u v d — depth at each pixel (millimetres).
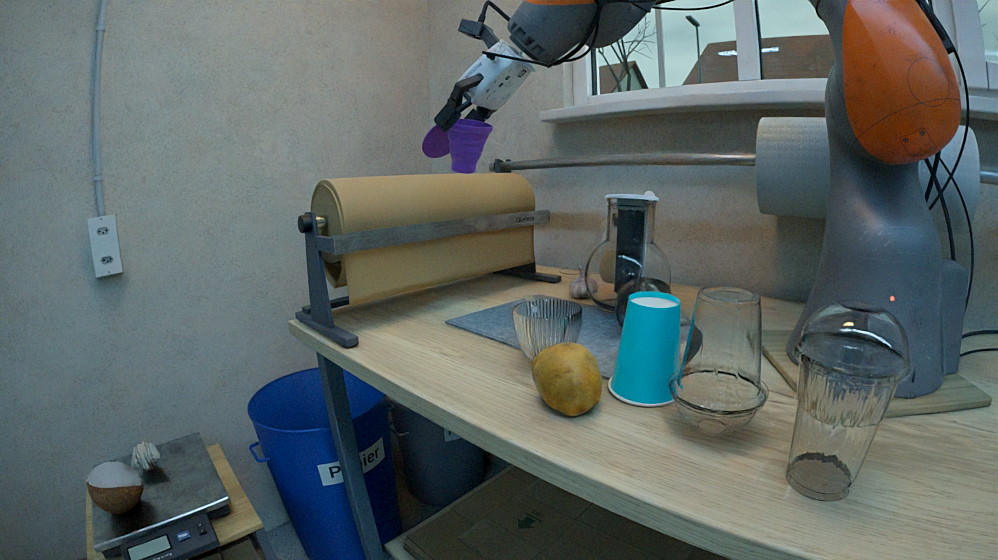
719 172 927
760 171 683
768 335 622
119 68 762
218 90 988
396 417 1383
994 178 447
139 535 617
